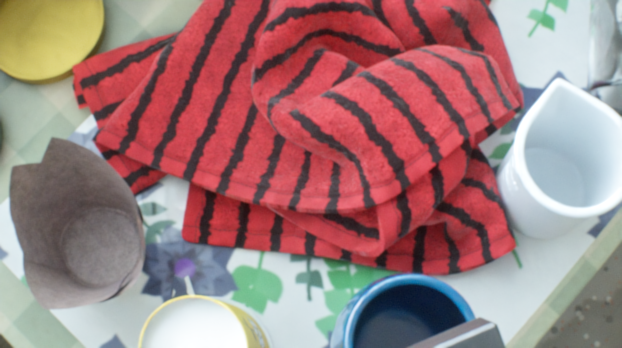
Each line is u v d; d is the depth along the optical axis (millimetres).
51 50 628
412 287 539
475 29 605
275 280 588
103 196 582
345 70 578
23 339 579
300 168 579
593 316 1435
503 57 605
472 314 487
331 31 593
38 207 556
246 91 598
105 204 591
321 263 590
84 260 590
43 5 637
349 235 567
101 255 590
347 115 538
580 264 590
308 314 582
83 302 521
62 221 587
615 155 534
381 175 539
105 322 581
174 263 590
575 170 600
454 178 549
